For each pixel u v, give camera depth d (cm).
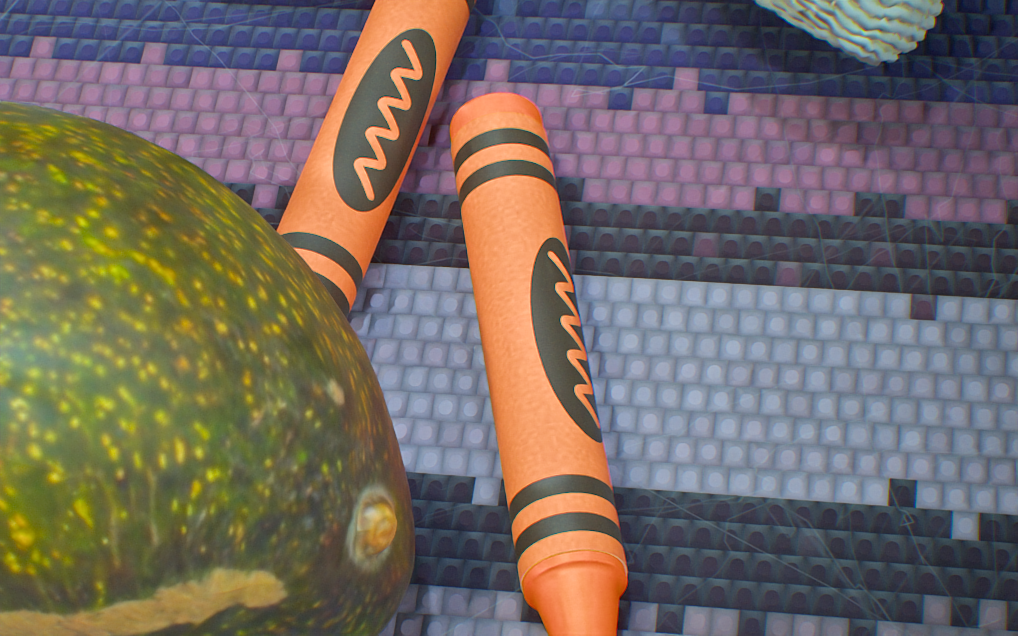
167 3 47.6
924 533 40.3
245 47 46.8
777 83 45.3
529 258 42.0
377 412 38.1
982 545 40.1
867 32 42.5
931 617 39.6
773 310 42.8
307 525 36.8
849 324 42.5
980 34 45.4
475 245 42.6
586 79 45.7
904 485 40.8
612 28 46.3
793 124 44.8
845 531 40.5
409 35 44.7
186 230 36.0
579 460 40.0
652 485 41.2
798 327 42.6
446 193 44.7
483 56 46.2
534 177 43.0
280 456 36.2
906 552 40.2
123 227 35.5
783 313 42.7
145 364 35.0
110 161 36.2
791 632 39.6
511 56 46.2
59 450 34.8
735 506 40.9
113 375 34.9
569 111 45.4
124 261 35.2
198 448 35.5
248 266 36.4
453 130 44.1
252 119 45.9
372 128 43.7
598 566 39.1
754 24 46.0
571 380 40.8
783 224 43.7
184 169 37.2
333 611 37.7
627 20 46.3
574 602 38.9
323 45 46.7
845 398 41.8
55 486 34.9
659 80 45.6
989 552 40.1
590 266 43.6
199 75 46.6
